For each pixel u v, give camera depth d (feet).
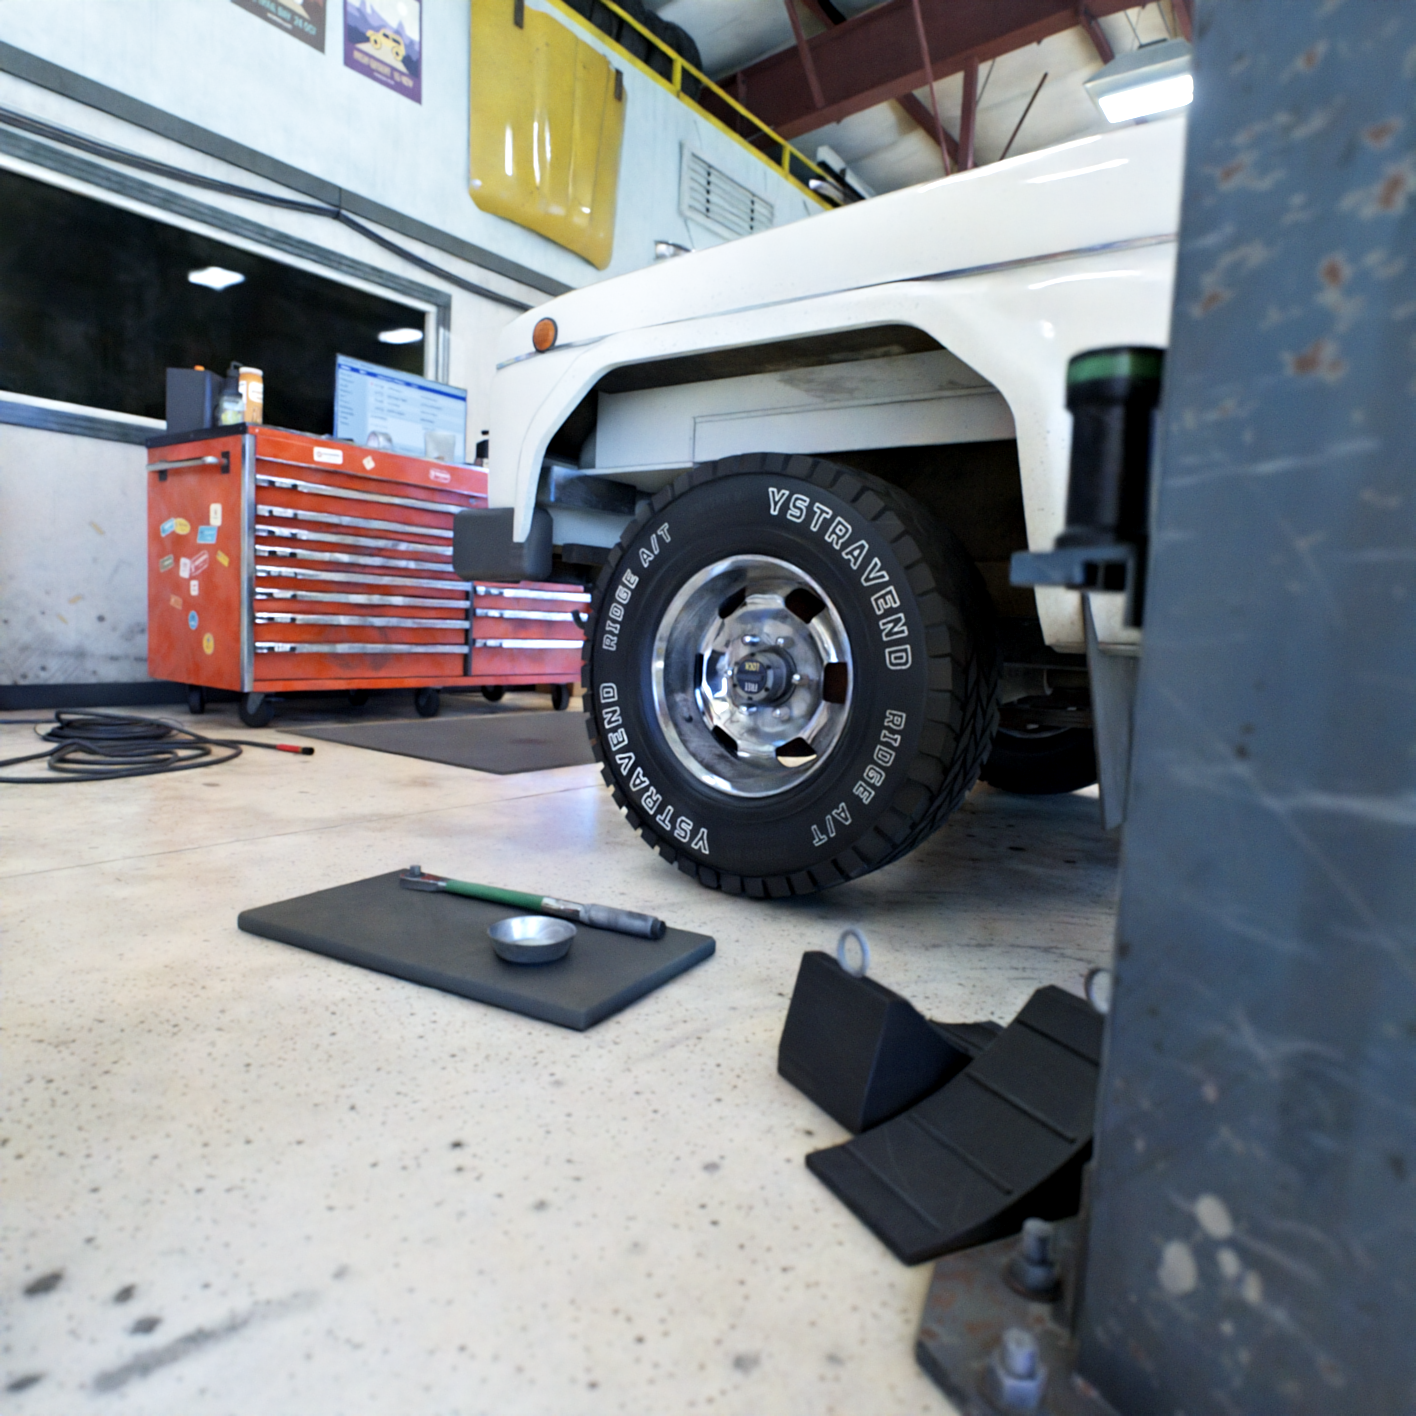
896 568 4.687
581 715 14.738
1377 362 1.386
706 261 5.208
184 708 13.263
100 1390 1.824
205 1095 2.946
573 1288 2.179
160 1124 2.769
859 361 5.466
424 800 7.687
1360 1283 1.397
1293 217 1.503
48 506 12.225
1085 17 19.986
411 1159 2.660
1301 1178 1.482
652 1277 2.229
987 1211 2.425
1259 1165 1.547
